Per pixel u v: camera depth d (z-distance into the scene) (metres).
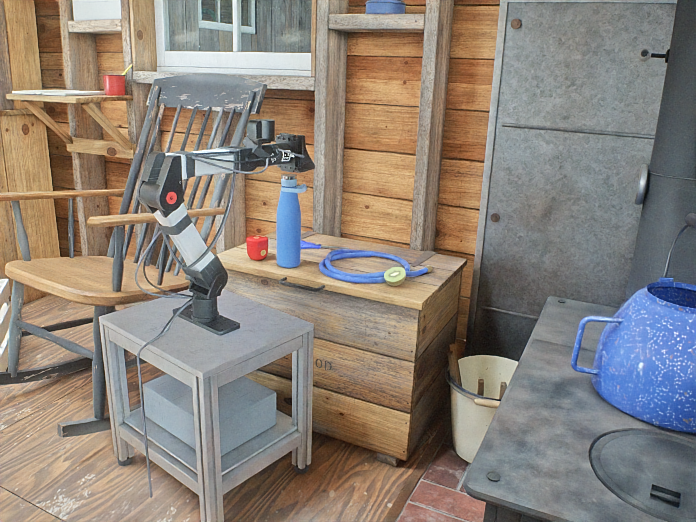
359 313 1.575
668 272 0.972
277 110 2.231
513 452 0.734
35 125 2.563
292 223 1.646
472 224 2.006
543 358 0.988
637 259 1.028
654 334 0.794
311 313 1.646
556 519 0.628
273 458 1.491
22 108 2.491
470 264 2.048
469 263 2.049
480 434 1.617
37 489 1.499
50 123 2.417
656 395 0.784
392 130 2.047
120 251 1.591
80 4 2.371
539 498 0.653
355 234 2.220
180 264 1.432
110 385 1.541
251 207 2.403
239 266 1.699
